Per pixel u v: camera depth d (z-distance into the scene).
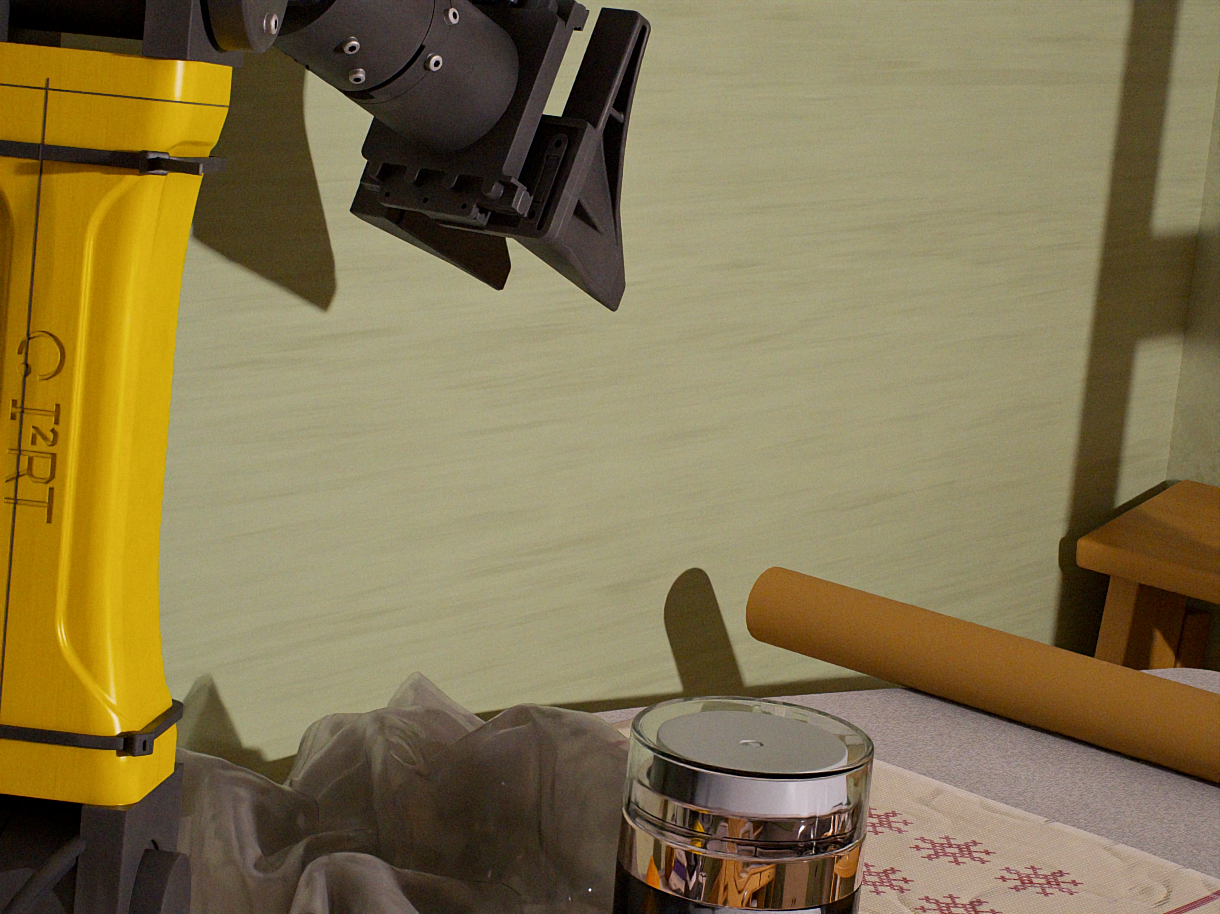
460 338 1.373
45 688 0.754
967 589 1.776
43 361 0.746
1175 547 1.815
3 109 0.741
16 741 0.756
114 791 0.757
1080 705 1.371
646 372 1.488
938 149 1.651
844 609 1.460
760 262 1.543
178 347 1.237
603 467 1.477
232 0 0.736
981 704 1.413
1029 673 1.391
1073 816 1.281
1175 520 1.857
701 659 1.578
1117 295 1.842
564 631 1.481
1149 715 1.349
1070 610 1.880
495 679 1.446
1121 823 1.277
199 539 1.270
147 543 0.783
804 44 1.533
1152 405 1.907
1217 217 1.895
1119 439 1.883
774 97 1.522
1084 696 1.371
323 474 1.321
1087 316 1.818
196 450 1.258
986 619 1.801
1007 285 1.738
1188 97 1.858
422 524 1.380
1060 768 1.345
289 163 1.264
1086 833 1.258
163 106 0.738
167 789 0.797
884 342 1.650
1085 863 1.221
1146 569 1.804
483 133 1.122
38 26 0.759
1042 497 1.822
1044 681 1.385
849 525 1.661
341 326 1.310
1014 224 1.730
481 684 1.439
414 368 1.353
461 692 1.428
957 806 1.278
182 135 0.745
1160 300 1.886
